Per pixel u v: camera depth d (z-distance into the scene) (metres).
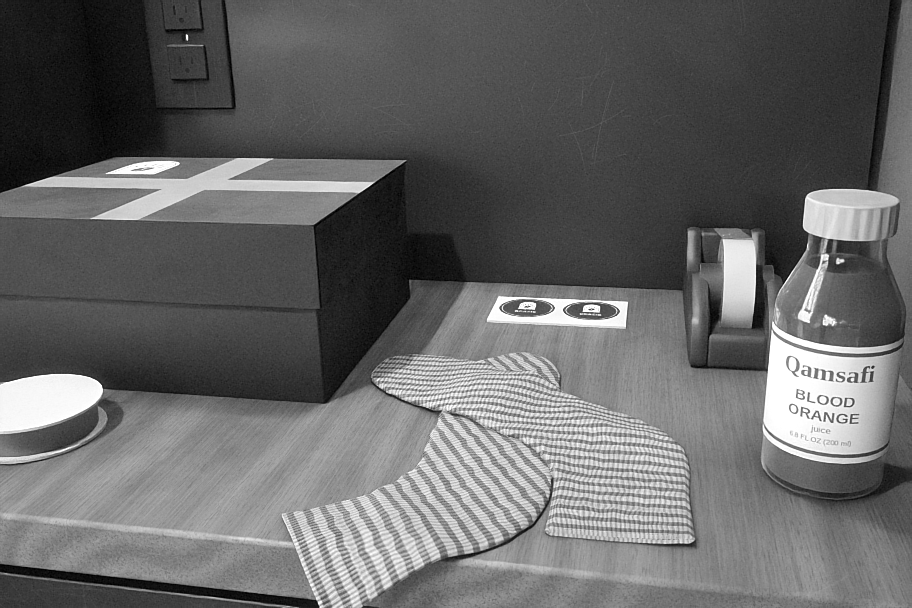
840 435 0.409
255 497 0.440
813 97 0.657
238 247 0.513
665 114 0.682
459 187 0.733
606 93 0.685
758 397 0.532
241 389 0.546
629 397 0.536
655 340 0.622
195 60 0.736
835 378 0.401
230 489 0.447
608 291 0.725
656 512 0.411
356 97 0.726
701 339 0.566
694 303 0.576
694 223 0.703
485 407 0.505
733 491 0.434
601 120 0.693
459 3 0.686
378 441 0.492
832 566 0.376
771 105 0.664
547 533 0.402
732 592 0.365
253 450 0.485
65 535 0.427
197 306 0.534
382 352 0.614
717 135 0.679
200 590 0.430
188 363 0.548
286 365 0.535
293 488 0.447
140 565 0.423
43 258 0.542
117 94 0.767
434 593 0.394
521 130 0.708
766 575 0.371
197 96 0.748
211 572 0.416
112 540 0.422
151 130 0.772
